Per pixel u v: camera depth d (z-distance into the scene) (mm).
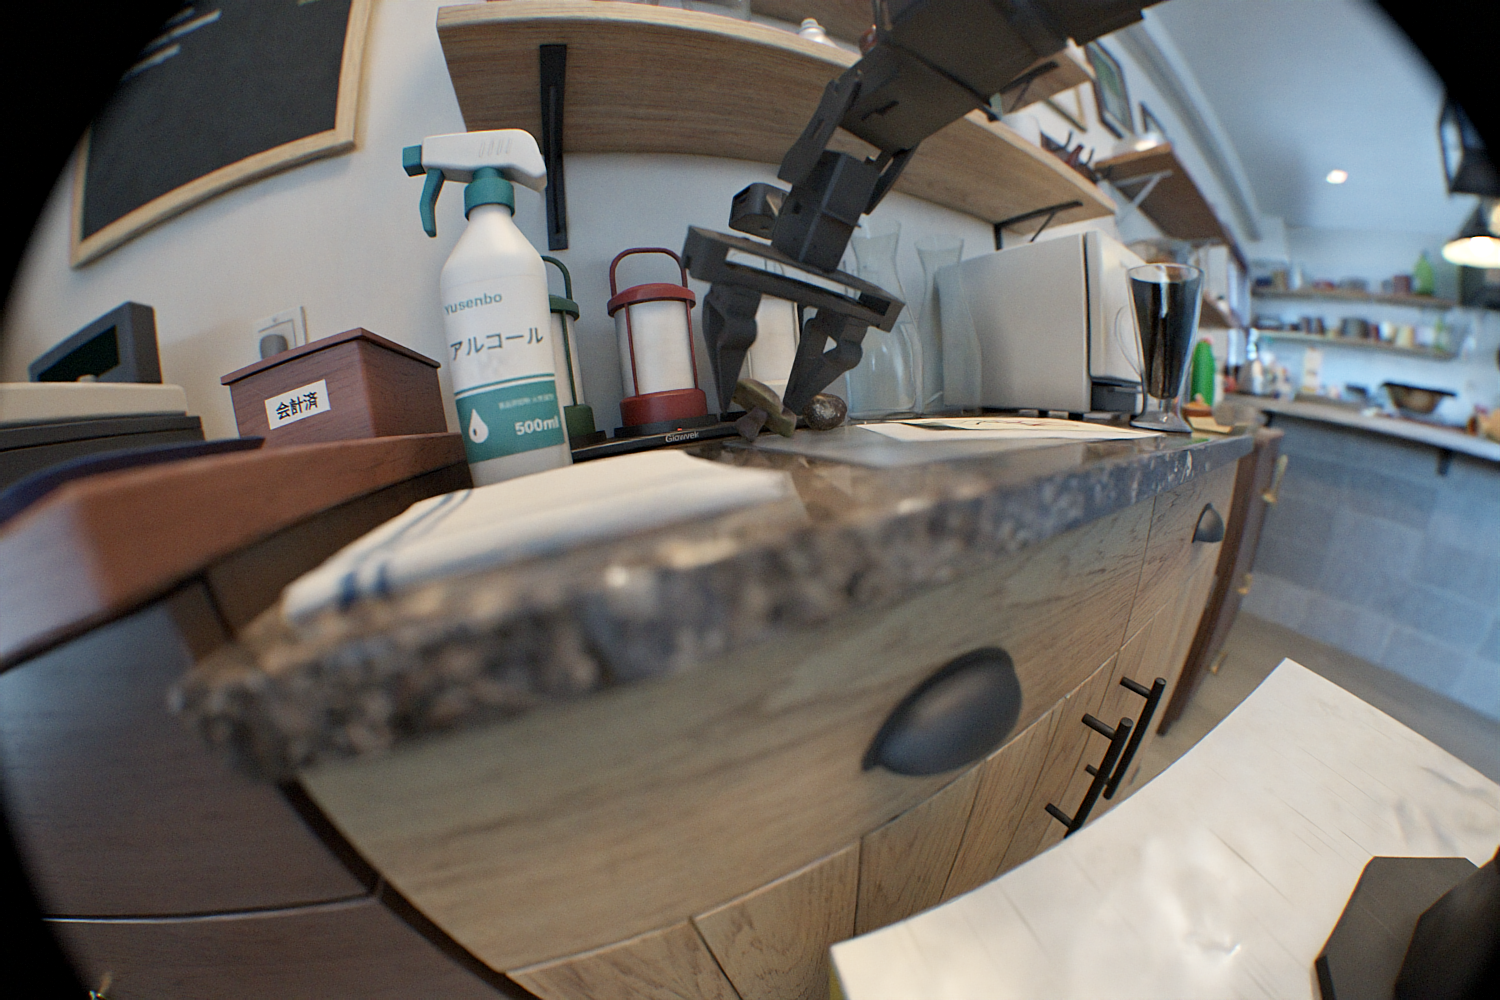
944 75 114
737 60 232
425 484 247
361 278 279
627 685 90
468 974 113
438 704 70
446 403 372
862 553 108
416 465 226
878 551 110
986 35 88
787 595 101
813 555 101
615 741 114
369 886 88
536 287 208
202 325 189
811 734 150
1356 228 951
